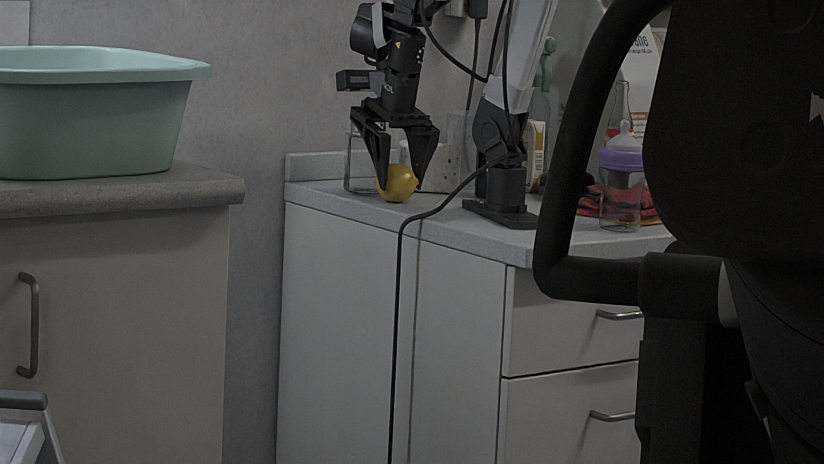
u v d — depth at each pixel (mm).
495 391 2895
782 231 260
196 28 3139
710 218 264
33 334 2299
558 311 2924
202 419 2527
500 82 3013
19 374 2332
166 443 2494
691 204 266
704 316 346
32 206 2289
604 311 2966
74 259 2371
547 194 354
